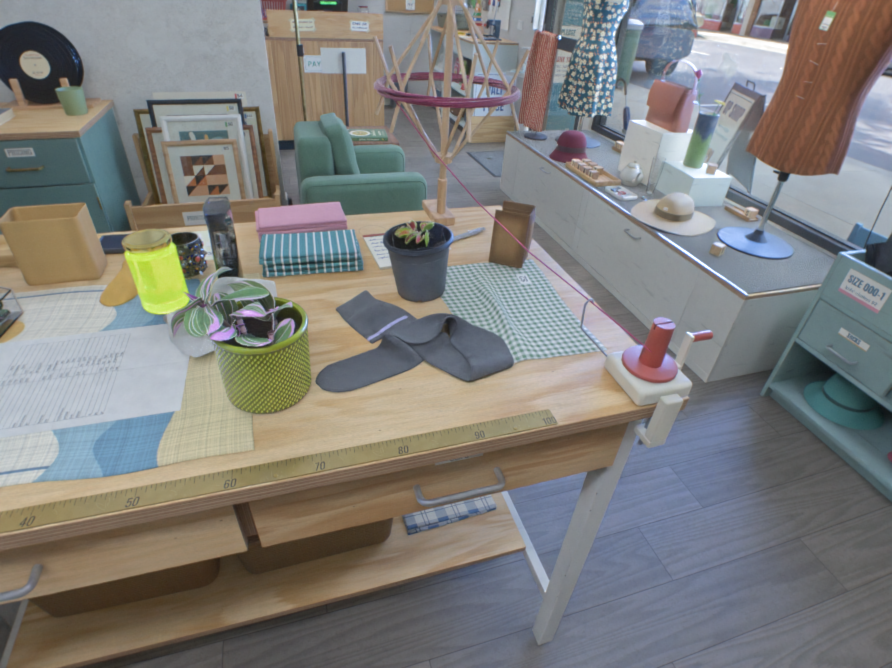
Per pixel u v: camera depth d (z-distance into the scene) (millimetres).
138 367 702
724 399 2064
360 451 602
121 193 2201
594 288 2761
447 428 643
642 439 737
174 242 920
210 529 612
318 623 1269
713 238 2308
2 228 795
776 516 1606
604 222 2702
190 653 1193
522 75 3656
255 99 2387
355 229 1118
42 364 695
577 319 867
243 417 637
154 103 2168
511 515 1327
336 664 1195
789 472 1760
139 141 2269
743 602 1369
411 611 1307
